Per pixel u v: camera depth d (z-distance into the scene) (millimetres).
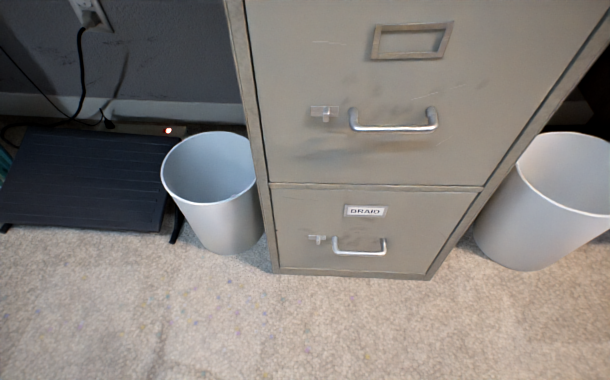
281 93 445
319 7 364
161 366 777
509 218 788
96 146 974
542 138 794
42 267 919
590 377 758
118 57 1047
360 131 438
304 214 663
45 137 992
